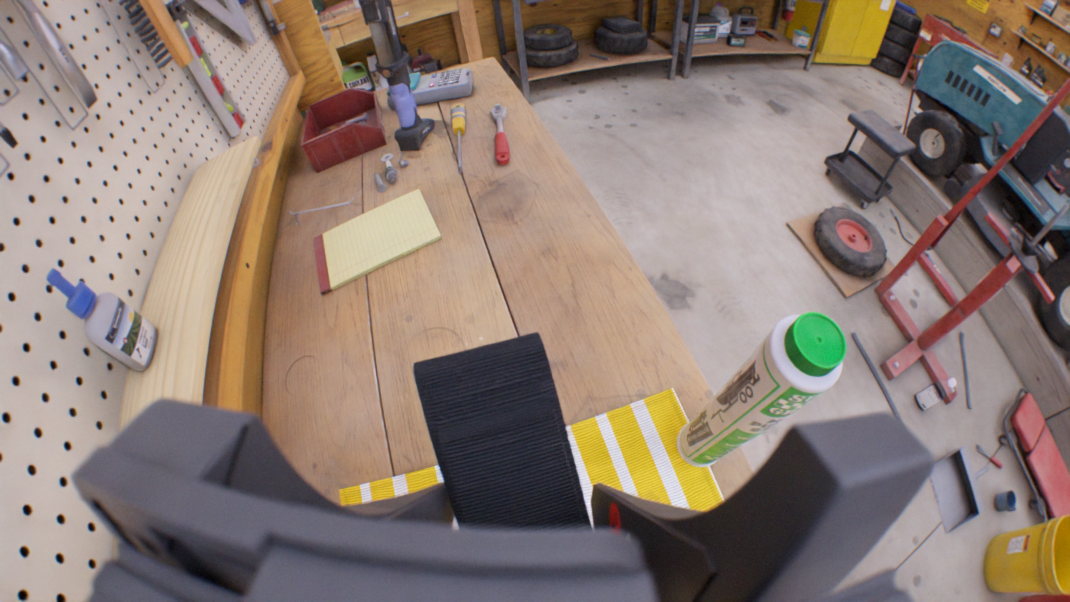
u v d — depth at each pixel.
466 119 0.742
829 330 0.179
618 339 0.455
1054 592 0.380
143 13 0.199
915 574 0.823
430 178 0.644
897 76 2.830
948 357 1.241
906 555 0.873
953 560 0.797
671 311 1.500
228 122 0.418
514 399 0.124
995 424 1.024
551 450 0.119
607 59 2.332
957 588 0.730
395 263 0.545
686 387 0.416
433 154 0.684
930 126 1.356
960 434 1.052
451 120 0.708
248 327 0.467
